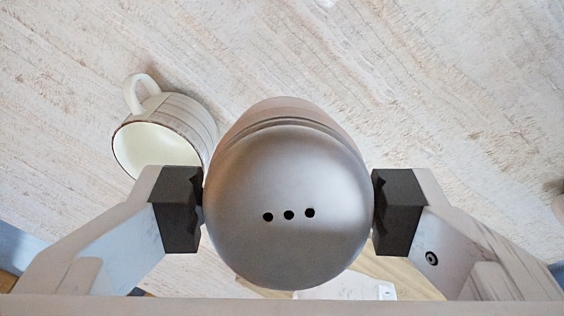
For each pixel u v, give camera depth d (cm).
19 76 47.6
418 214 8.6
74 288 6.4
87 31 41.4
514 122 39.7
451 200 48.8
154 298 5.5
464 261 7.8
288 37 37.9
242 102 44.2
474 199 48.0
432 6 33.5
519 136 40.8
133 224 8.1
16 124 53.8
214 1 36.7
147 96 46.1
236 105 44.7
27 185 63.7
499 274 6.7
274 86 42.0
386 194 8.7
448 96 39.1
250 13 36.9
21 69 46.7
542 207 46.9
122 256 8.1
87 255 7.3
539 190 45.2
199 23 38.5
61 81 46.9
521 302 5.5
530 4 32.0
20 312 5.2
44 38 43.0
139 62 43.0
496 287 6.5
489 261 7.2
